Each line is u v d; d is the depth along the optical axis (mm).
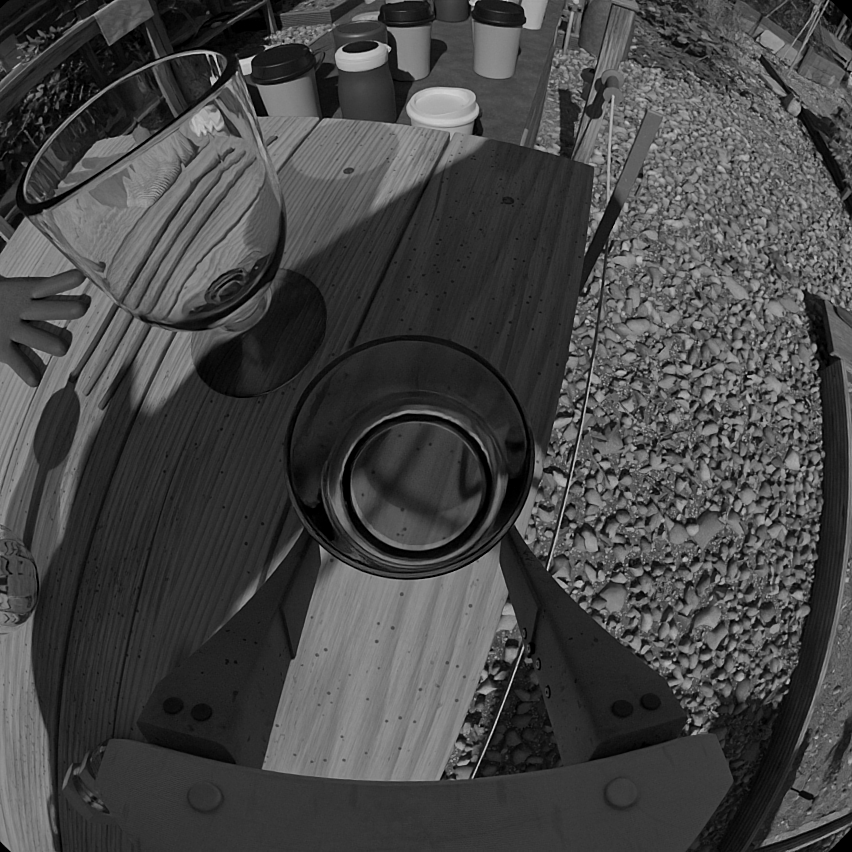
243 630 90
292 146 296
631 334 1077
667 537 925
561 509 448
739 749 707
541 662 98
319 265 254
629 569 907
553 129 1361
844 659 667
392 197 271
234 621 93
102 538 205
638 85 1558
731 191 1301
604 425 1016
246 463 217
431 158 284
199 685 70
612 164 1318
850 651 671
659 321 1088
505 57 525
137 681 179
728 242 1207
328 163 286
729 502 910
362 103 467
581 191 271
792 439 971
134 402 230
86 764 133
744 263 1175
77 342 247
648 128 351
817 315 1118
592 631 90
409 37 482
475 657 185
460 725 174
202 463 218
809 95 1728
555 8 736
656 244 1161
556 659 88
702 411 998
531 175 276
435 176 276
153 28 986
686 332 1086
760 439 970
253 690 76
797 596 825
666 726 60
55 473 217
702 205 1234
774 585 854
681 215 1235
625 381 1034
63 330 253
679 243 1171
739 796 651
